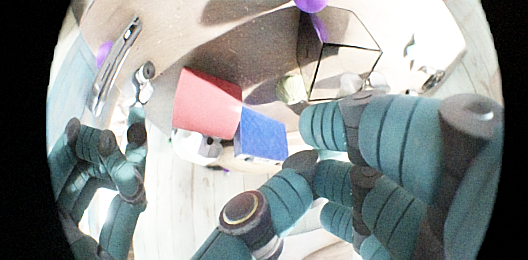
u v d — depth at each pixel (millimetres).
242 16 149
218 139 408
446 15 86
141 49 133
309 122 81
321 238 529
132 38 90
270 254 68
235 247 54
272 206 77
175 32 138
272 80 251
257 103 300
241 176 651
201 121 176
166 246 469
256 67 221
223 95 188
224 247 53
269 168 496
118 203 65
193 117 168
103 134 61
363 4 137
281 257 497
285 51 203
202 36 157
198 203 586
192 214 562
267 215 71
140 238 444
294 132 439
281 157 333
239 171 515
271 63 219
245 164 488
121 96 1086
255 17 153
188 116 163
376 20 154
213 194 610
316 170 96
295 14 155
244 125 282
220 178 642
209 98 175
